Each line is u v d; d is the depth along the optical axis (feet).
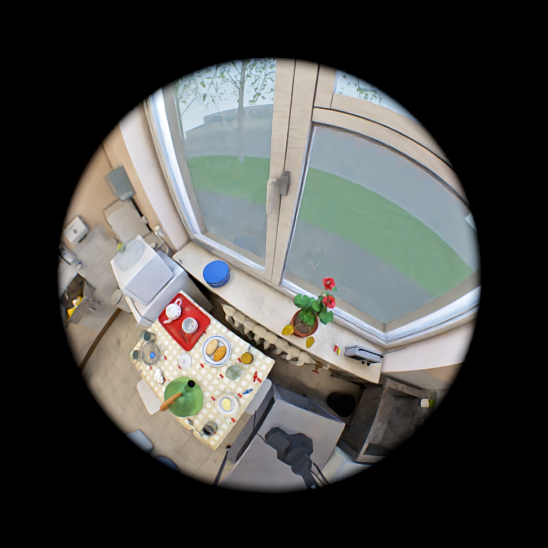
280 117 0.702
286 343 2.765
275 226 1.686
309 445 1.287
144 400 2.006
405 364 1.447
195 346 2.422
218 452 2.256
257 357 2.423
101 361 2.990
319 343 2.330
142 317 2.333
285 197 1.301
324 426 1.506
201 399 1.798
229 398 1.913
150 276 2.286
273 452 1.237
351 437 1.483
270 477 0.901
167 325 2.578
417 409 1.178
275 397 2.030
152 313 2.553
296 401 3.077
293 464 0.911
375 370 1.952
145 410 2.562
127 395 2.646
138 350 1.994
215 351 2.333
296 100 0.543
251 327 2.928
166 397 1.480
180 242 3.425
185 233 3.444
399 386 1.616
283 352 4.031
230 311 3.098
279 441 1.283
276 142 0.897
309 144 0.830
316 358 3.738
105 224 2.887
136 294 2.071
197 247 3.571
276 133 0.829
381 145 0.542
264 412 2.804
